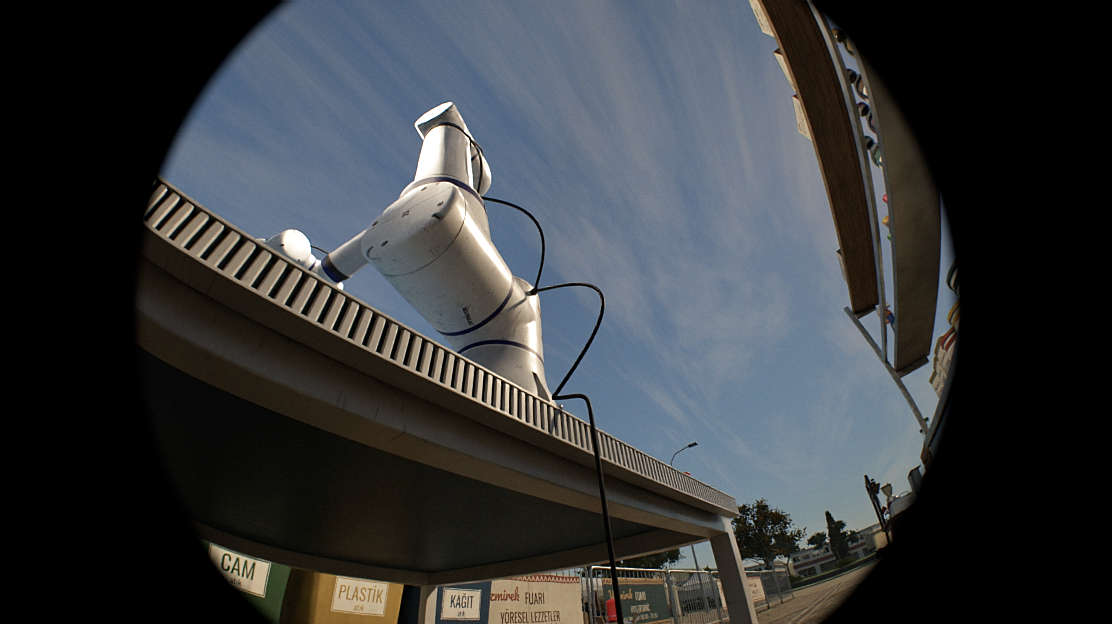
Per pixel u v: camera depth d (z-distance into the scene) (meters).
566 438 0.424
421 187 0.522
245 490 0.586
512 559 1.155
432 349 0.331
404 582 1.299
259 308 0.234
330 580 1.367
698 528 0.715
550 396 0.521
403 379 0.305
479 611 1.784
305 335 0.257
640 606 4.528
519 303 0.583
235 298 0.226
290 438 0.422
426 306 0.502
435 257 0.447
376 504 0.632
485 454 0.369
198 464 0.501
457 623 1.658
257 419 0.385
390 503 0.628
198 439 0.429
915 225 0.686
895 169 0.588
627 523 0.832
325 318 0.261
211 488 0.593
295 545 0.982
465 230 0.467
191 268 0.204
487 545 0.948
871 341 1.280
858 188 0.946
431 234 0.431
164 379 0.323
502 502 0.641
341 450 0.450
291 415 0.281
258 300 0.229
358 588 1.434
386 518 0.709
